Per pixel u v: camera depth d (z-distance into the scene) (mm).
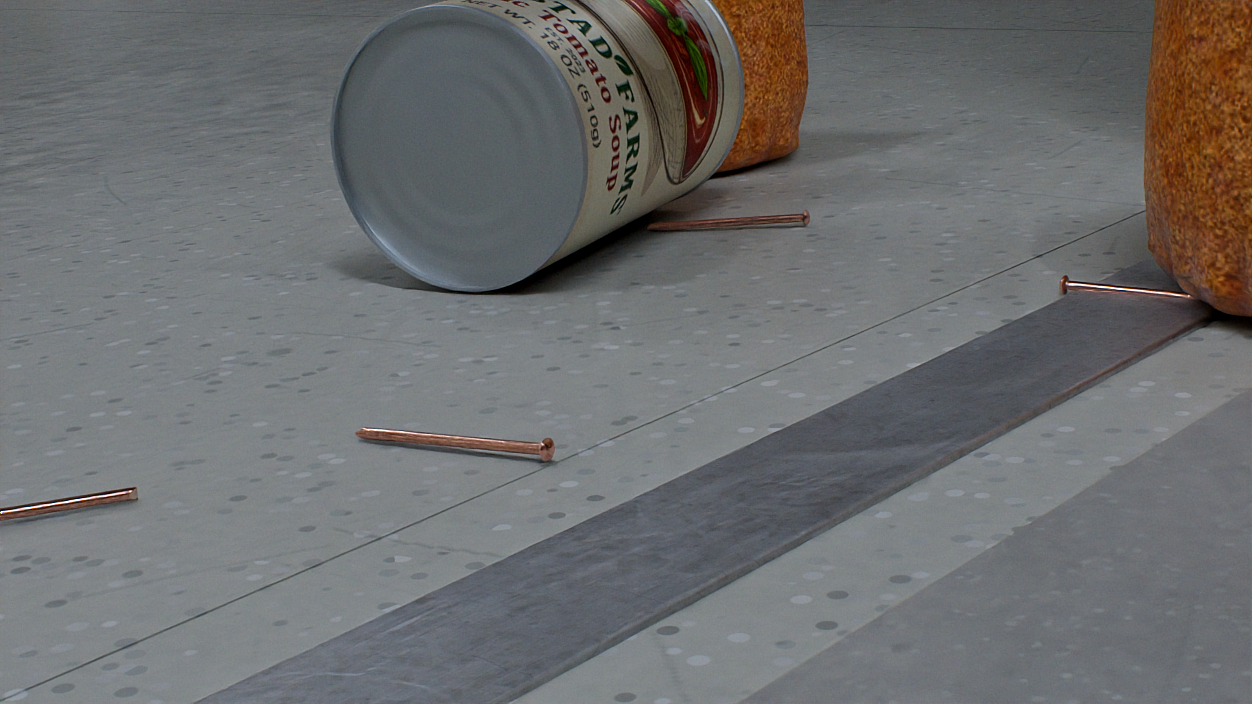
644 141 562
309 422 449
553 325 516
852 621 322
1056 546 346
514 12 537
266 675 314
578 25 550
